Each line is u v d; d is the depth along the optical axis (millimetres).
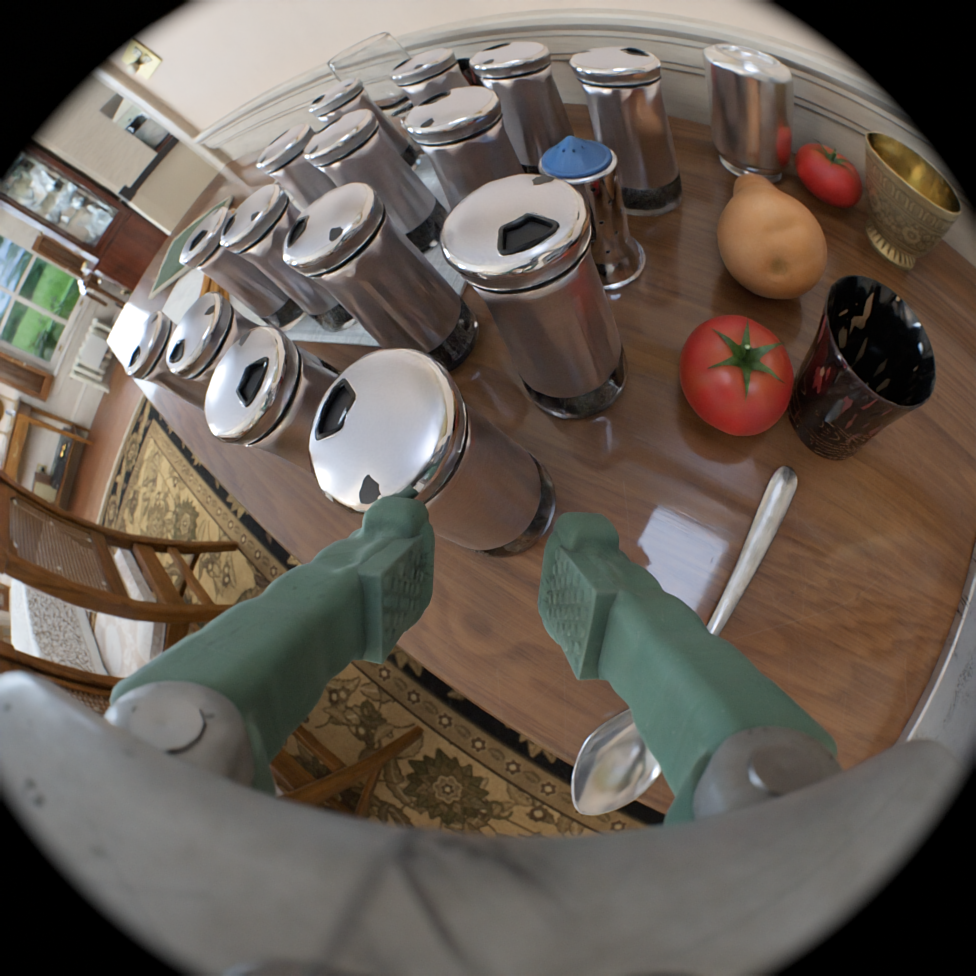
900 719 119
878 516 155
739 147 187
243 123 495
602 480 218
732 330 162
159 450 1780
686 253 225
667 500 203
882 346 128
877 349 133
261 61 323
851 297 122
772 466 185
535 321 153
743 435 176
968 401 127
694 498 198
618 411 222
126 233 1209
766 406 157
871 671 138
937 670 110
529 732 201
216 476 336
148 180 768
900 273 158
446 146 172
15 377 1663
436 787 946
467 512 155
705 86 207
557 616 104
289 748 1131
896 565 144
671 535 199
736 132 176
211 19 192
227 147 616
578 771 172
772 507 178
